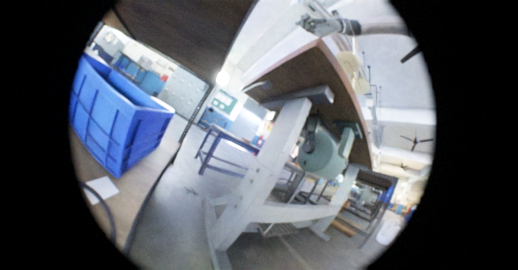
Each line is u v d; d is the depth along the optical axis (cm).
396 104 151.1
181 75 357.1
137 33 42.0
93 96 10.9
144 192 20.3
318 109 41.6
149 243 14.1
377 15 51.7
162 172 37.1
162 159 43.8
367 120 246.0
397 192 392.5
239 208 30.8
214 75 68.8
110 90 13.6
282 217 34.8
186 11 22.3
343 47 84.7
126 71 265.9
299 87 36.1
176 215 36.3
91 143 11.1
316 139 40.3
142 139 28.6
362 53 140.9
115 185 13.2
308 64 24.8
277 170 31.2
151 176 28.6
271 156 33.5
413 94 83.4
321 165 34.3
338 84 24.3
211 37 33.5
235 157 259.5
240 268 21.9
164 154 49.2
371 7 39.8
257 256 31.5
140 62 296.6
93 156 11.0
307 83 31.9
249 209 28.4
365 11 52.6
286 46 211.9
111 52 180.0
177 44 46.2
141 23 29.8
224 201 41.8
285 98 42.6
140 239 12.8
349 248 36.3
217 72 62.3
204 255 22.9
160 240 18.6
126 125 16.8
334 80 24.1
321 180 553.8
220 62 49.5
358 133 34.1
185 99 372.5
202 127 417.0
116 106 15.1
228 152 273.1
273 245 42.5
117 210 8.6
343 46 86.8
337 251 35.8
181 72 355.6
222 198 44.4
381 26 11.5
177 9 21.4
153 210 29.5
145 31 38.3
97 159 11.6
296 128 32.7
